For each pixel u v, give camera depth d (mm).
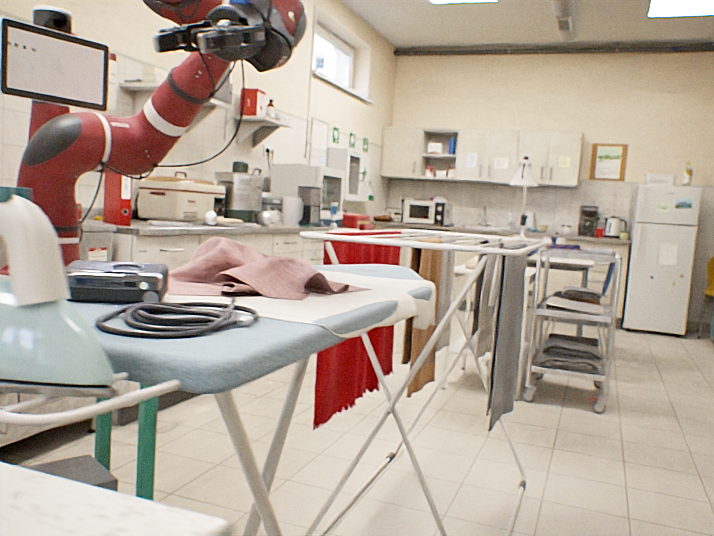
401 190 7814
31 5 2901
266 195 4482
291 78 5284
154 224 3129
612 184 7011
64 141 1429
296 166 4882
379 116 7363
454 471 2656
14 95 1426
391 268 1484
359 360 2126
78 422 2918
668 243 6293
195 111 1529
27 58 1440
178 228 3047
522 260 1963
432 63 7600
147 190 3599
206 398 3396
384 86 7423
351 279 1187
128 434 2815
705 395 4177
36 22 1469
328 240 1793
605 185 7036
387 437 2999
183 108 1504
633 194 6958
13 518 294
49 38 1473
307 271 933
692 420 3604
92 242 2635
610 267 4993
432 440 3001
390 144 7482
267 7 951
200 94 1485
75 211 1545
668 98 6785
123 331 592
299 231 4267
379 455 2773
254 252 1024
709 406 3919
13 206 480
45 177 1448
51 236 487
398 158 7461
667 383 4432
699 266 6788
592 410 3664
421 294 1099
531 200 7308
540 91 7212
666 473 2793
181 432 2882
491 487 2523
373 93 7108
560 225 7220
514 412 3524
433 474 2610
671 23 6055
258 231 3757
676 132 6780
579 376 3611
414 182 7753
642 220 6359
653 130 6852
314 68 6079
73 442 2684
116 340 575
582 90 7064
